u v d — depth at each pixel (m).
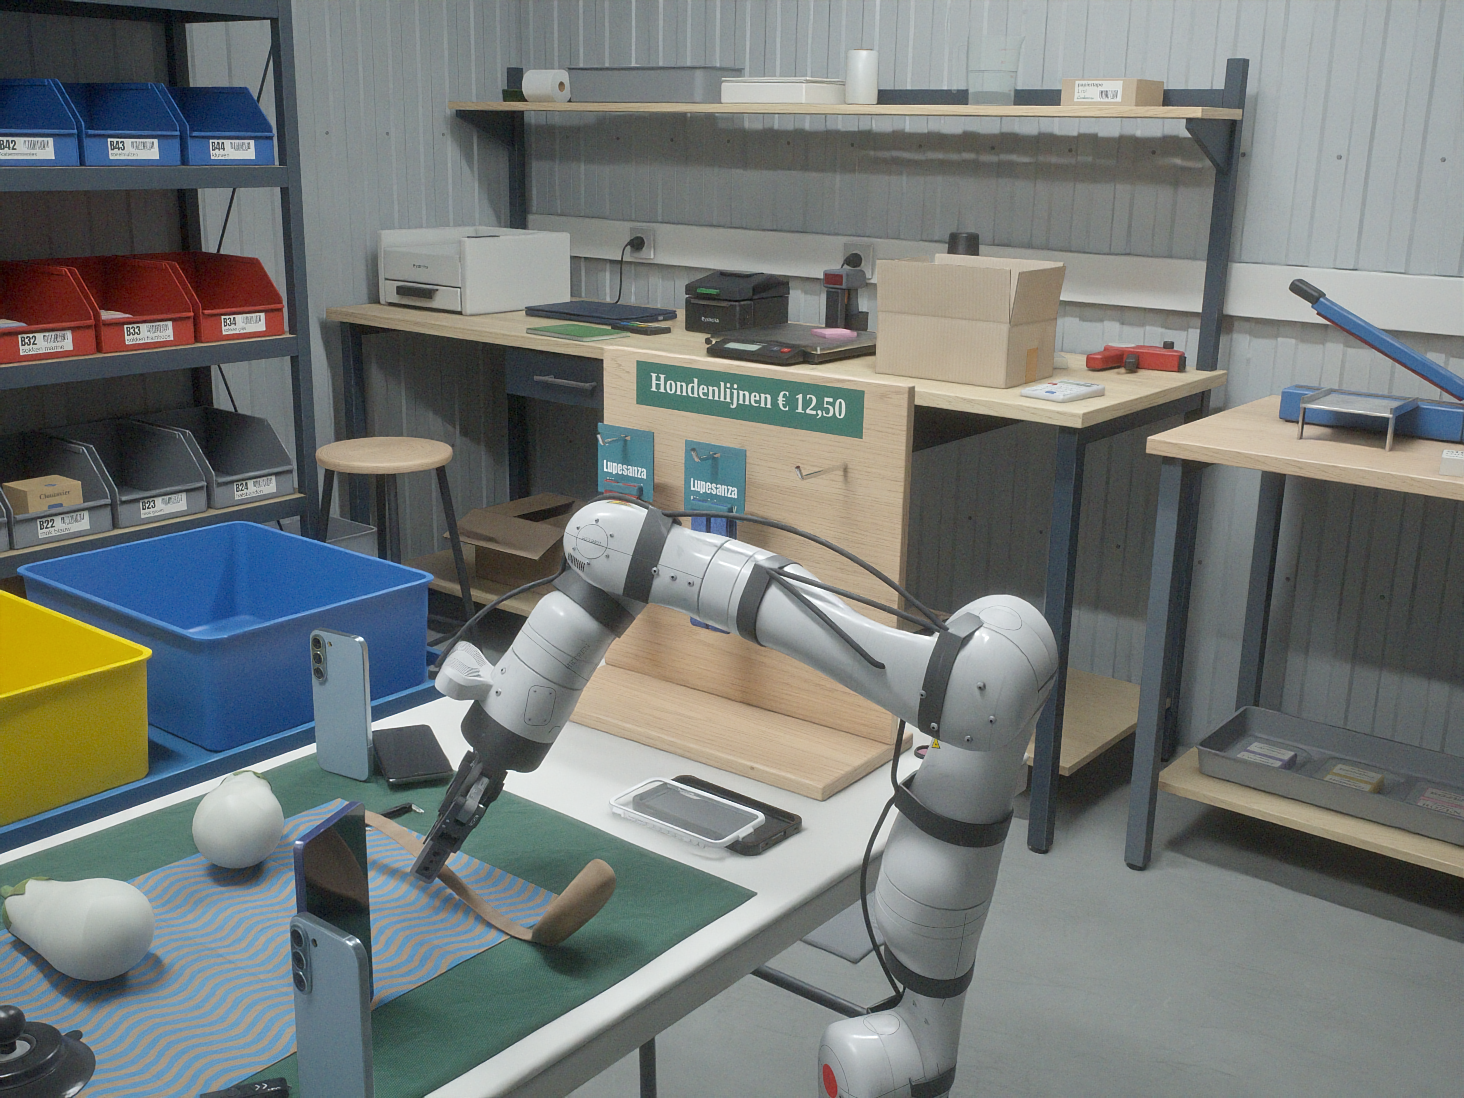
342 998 0.946
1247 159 3.216
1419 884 2.932
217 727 1.674
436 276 3.971
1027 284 2.947
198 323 3.350
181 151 3.265
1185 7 3.229
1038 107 3.146
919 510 3.897
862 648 1.094
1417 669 3.205
